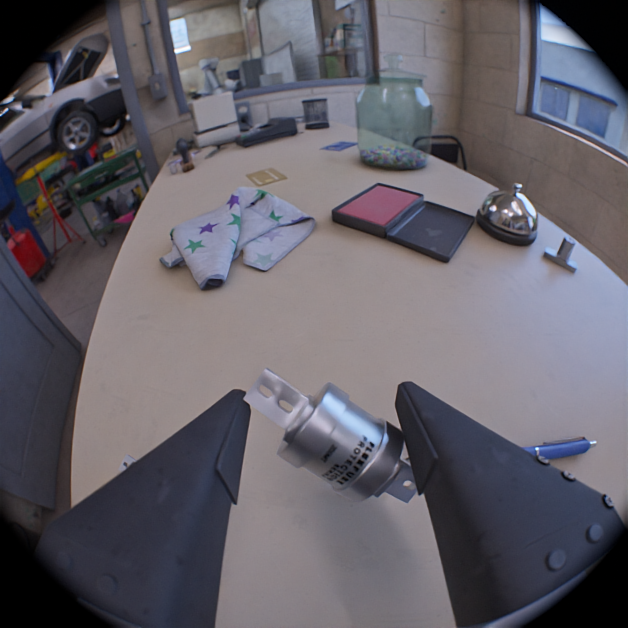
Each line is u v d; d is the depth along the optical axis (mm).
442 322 204
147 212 435
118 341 221
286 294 242
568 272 231
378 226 280
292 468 142
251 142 663
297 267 267
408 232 289
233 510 126
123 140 5903
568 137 685
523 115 892
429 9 726
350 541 111
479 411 152
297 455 71
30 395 869
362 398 169
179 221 379
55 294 1972
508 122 944
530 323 192
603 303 194
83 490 124
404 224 301
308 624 78
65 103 1867
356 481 68
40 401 922
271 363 194
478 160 1252
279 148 616
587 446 107
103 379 192
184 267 289
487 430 61
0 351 724
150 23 517
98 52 2134
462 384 167
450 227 292
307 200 372
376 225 281
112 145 5542
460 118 1220
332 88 969
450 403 159
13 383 769
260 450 151
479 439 58
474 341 189
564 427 129
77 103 2041
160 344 214
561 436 126
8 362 766
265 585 95
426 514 115
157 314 241
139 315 242
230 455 66
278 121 665
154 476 50
